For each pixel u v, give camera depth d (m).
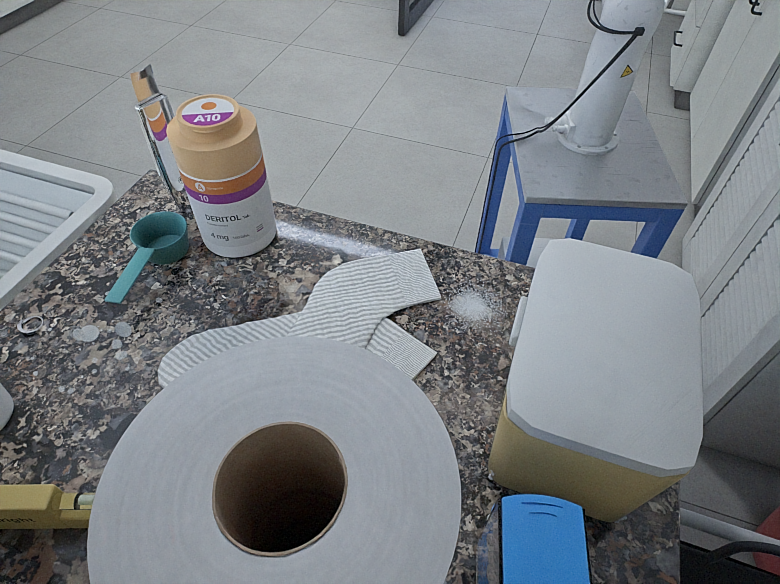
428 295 0.531
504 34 2.917
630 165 1.062
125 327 0.506
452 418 0.451
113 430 0.439
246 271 0.555
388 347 0.491
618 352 0.353
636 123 1.159
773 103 1.424
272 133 2.277
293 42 2.816
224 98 0.493
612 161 1.069
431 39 2.864
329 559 0.168
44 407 0.452
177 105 2.405
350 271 0.551
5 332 0.500
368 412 0.201
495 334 0.508
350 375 0.211
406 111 2.404
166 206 0.618
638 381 0.339
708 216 1.701
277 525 0.264
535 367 0.344
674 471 0.308
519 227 1.054
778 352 1.091
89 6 3.060
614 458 0.313
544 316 0.371
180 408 0.200
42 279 0.543
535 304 0.378
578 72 2.659
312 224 0.602
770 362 1.111
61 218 0.718
